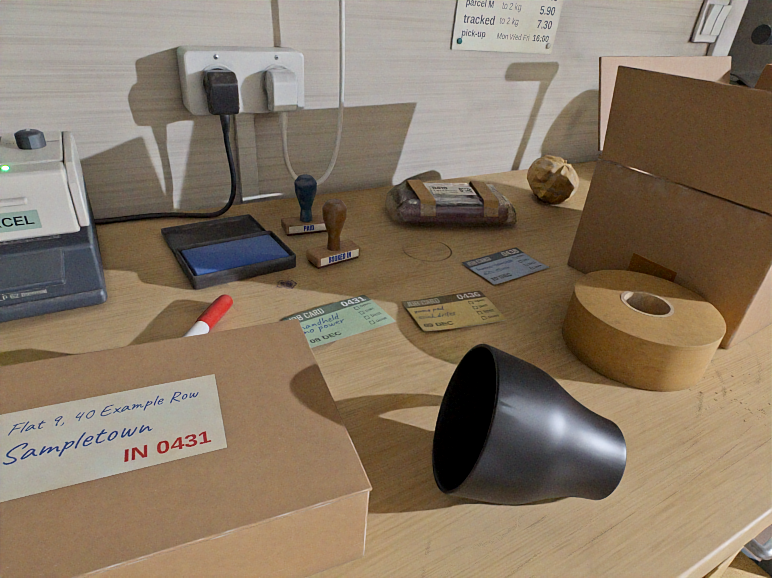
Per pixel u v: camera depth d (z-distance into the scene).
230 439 0.264
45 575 0.199
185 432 0.265
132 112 0.599
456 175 0.889
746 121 0.405
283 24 0.633
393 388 0.397
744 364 0.457
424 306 0.501
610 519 0.309
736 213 0.438
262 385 0.301
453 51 0.768
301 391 0.298
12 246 0.416
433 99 0.792
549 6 0.810
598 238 0.559
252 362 0.318
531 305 0.519
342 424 0.278
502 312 0.504
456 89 0.803
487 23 0.770
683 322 0.421
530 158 0.957
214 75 0.563
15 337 0.419
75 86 0.560
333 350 0.433
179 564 0.219
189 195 0.679
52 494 0.230
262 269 0.529
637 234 0.520
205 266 0.514
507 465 0.265
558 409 0.278
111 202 0.636
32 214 0.408
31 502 0.226
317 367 0.318
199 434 0.265
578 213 0.755
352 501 0.243
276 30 0.633
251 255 0.541
